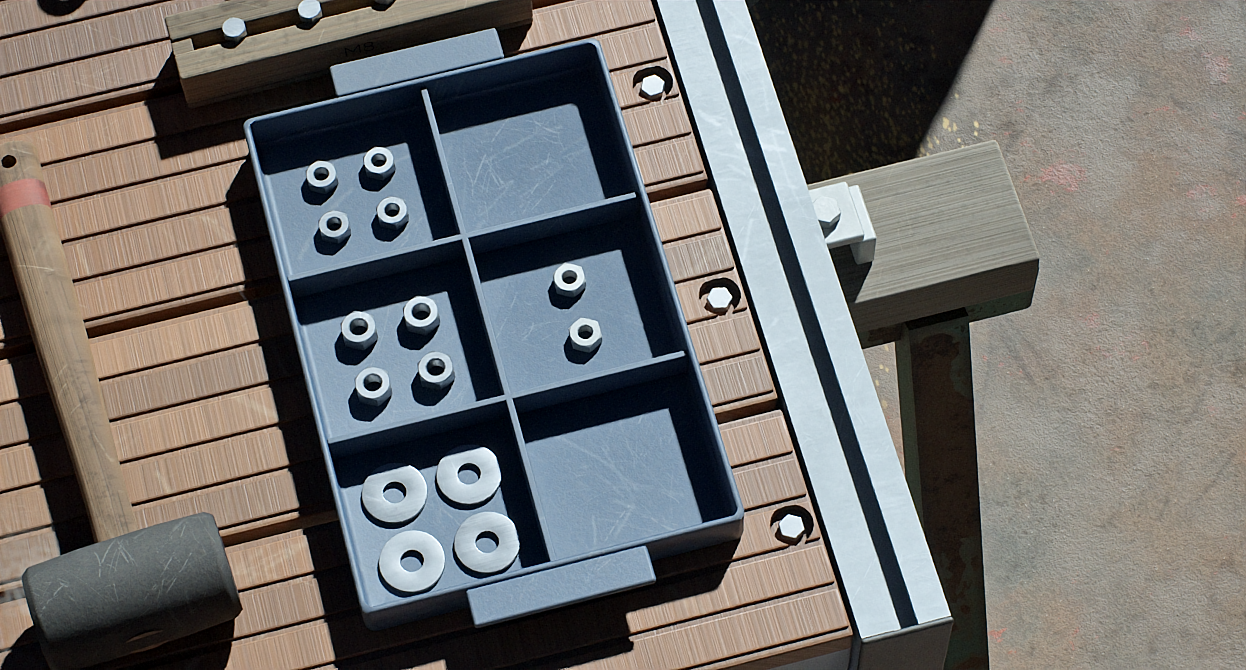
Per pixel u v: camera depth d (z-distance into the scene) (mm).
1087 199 2596
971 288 1886
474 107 1774
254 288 1732
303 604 1643
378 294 1721
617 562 1619
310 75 1785
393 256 1707
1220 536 2458
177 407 1699
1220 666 2409
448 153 1761
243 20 1761
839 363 1701
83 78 1792
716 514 1658
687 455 1674
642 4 1808
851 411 1687
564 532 1655
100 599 1583
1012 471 2486
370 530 1657
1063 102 2639
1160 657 2413
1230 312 2547
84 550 1603
